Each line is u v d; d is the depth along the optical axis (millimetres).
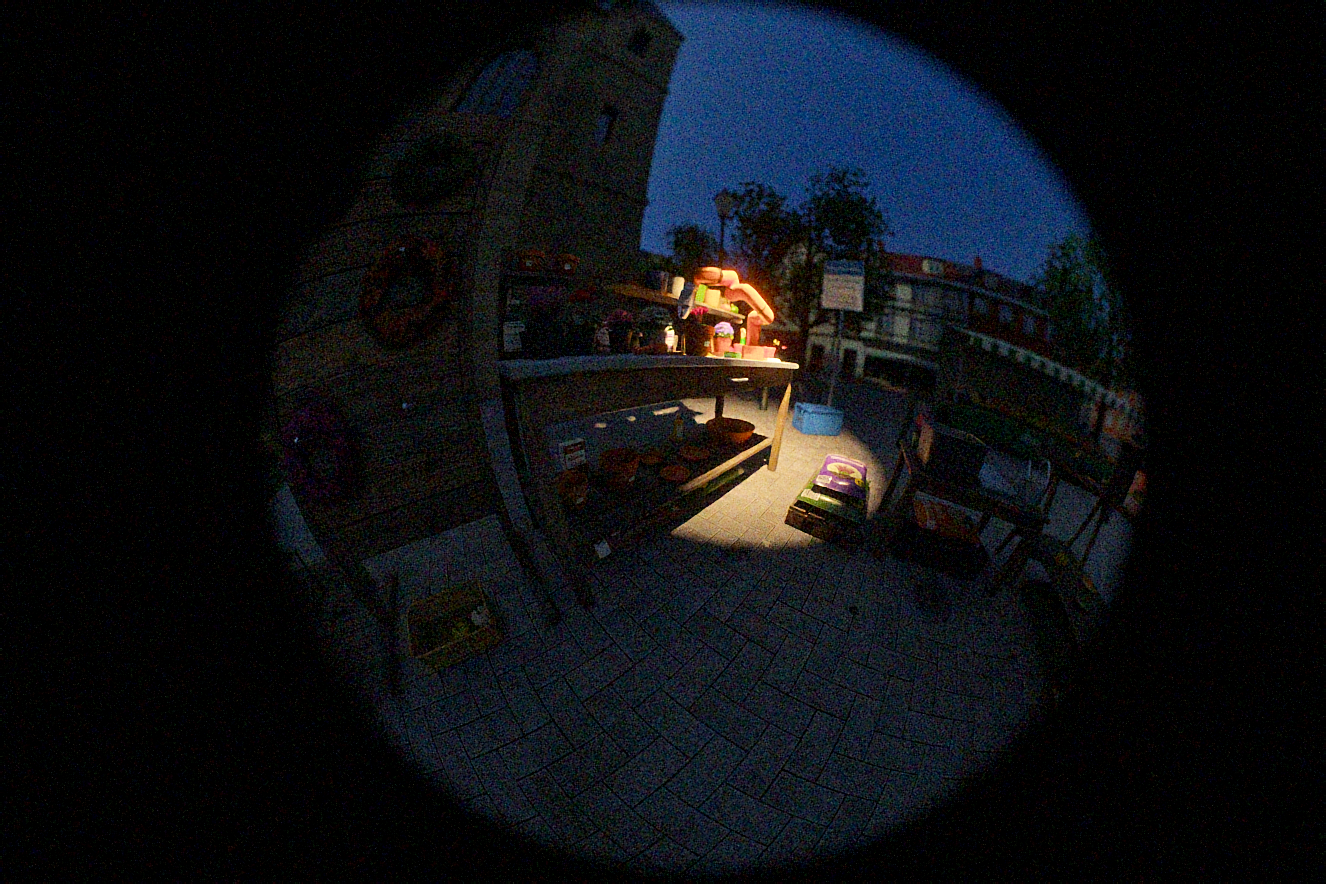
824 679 465
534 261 633
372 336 211
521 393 418
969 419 3418
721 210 3313
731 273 1053
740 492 1573
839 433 2903
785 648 597
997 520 1013
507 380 785
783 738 300
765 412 3822
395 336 254
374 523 262
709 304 1486
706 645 623
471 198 276
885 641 537
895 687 355
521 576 741
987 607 458
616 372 601
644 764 226
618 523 835
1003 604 414
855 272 2458
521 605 617
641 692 439
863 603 727
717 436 1644
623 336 927
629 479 1010
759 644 623
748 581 898
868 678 422
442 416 453
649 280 1102
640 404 695
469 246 351
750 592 847
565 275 730
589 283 841
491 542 854
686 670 527
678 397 814
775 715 375
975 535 680
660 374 723
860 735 246
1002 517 508
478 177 250
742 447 1643
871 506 1412
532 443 464
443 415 455
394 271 194
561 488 787
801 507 1213
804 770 191
